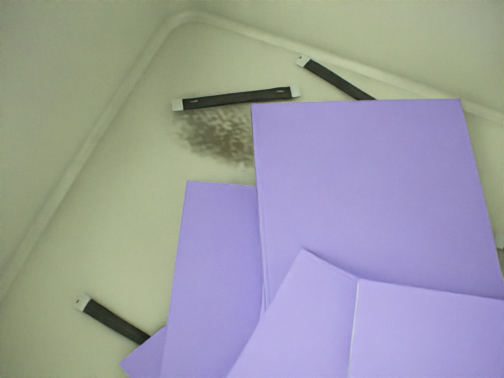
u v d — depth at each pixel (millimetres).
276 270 438
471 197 466
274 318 410
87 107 514
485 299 409
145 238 495
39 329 461
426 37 512
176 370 424
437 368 392
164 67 573
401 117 495
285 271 438
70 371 447
